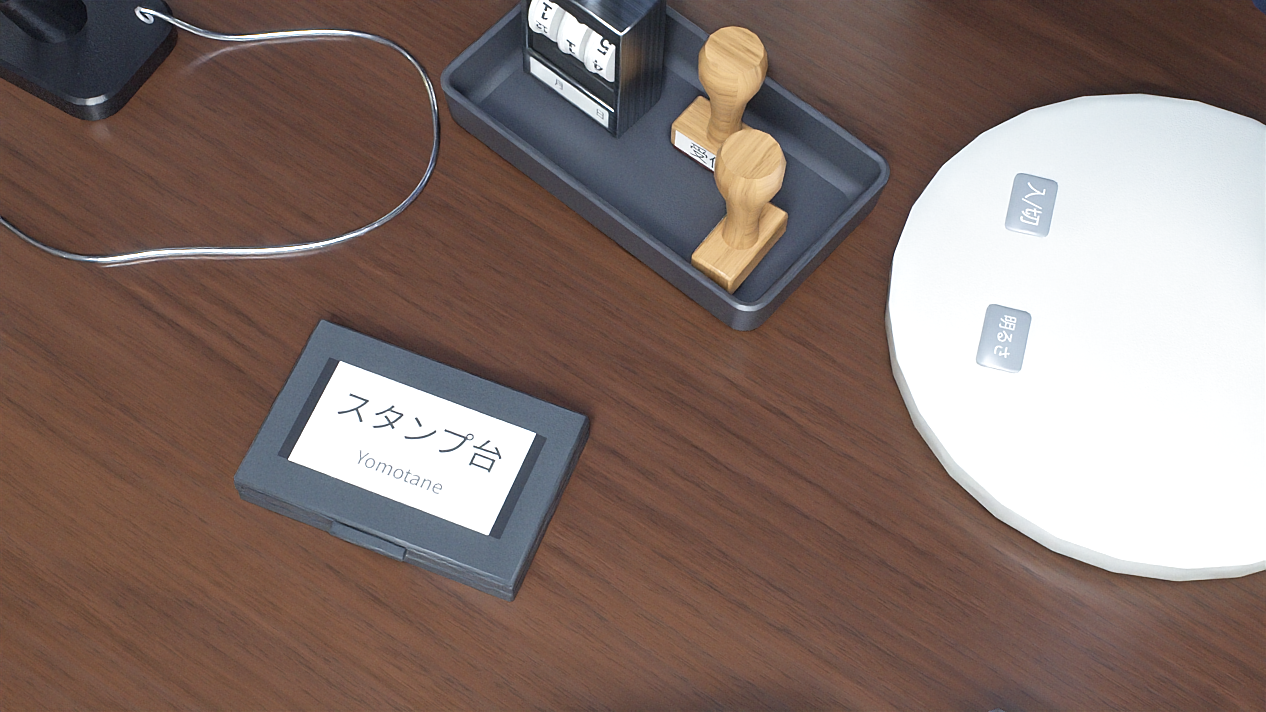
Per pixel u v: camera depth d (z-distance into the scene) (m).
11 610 0.651
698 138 0.716
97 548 0.661
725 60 0.673
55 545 0.661
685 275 0.691
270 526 0.666
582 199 0.704
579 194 0.703
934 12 0.767
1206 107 0.727
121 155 0.729
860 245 0.720
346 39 0.754
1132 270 0.689
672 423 0.687
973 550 0.669
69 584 0.655
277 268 0.709
